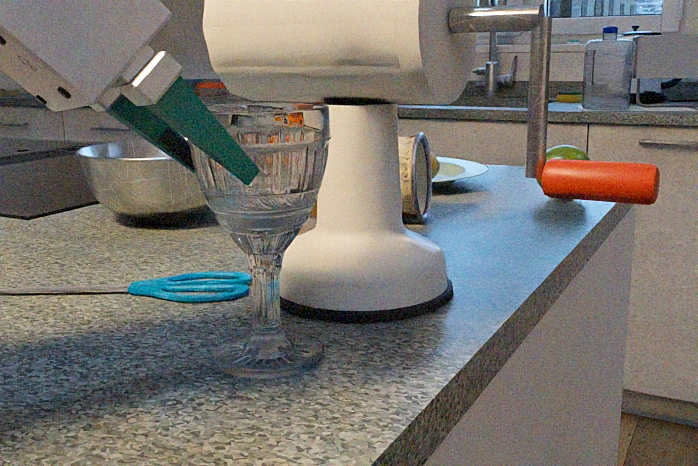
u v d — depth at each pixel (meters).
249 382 0.388
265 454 0.318
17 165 1.154
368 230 0.495
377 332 0.455
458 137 2.295
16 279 0.574
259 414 0.353
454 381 0.394
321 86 0.480
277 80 0.491
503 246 0.652
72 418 0.352
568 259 0.628
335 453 0.318
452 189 0.926
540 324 0.568
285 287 0.498
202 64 3.441
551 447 0.650
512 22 0.439
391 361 0.412
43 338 0.453
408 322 0.471
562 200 0.849
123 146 0.821
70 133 3.089
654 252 2.090
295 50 0.466
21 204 0.846
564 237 0.680
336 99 0.501
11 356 0.426
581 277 0.700
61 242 0.687
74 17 0.295
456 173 0.981
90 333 0.460
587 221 0.743
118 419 0.350
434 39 0.443
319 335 0.452
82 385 0.387
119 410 0.359
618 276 0.919
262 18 0.468
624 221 0.920
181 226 0.745
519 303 0.504
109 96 0.387
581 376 0.751
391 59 0.438
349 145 0.485
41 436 0.336
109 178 0.699
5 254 0.647
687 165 2.005
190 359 0.418
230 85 0.514
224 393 0.376
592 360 0.803
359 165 0.487
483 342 0.437
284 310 0.496
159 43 3.535
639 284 2.127
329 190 0.498
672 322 2.105
